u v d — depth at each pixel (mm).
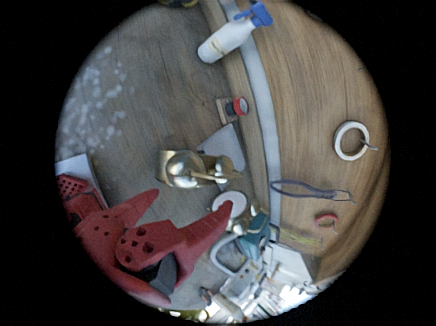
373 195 141
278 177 416
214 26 247
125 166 163
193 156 124
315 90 198
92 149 116
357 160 179
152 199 96
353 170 194
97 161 124
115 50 106
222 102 313
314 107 220
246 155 455
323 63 150
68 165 75
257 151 408
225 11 204
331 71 147
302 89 219
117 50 109
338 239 275
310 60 167
